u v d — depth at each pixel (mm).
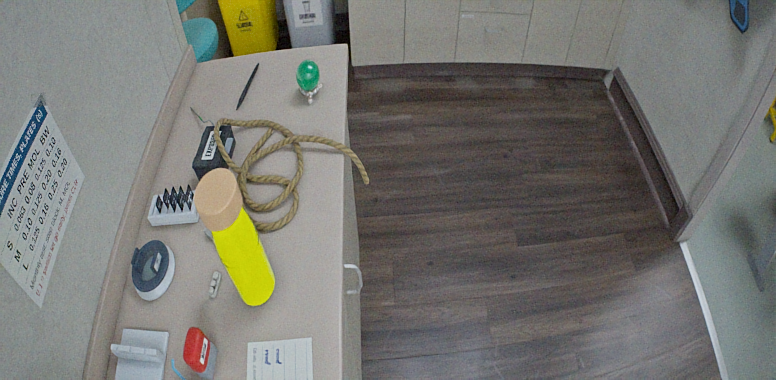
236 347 526
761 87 951
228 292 573
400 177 1834
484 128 2014
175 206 631
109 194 552
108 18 526
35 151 357
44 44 363
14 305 298
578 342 1383
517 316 1458
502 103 2125
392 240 1651
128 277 577
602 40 2032
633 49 1907
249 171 707
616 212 1720
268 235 632
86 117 482
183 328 536
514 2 1884
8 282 291
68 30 416
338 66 874
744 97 1071
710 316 1371
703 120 1365
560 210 1730
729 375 1196
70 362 402
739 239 1596
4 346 267
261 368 510
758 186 1817
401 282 1546
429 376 1341
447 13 1924
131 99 624
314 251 617
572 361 1343
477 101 2129
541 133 2003
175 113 793
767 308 1336
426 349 1397
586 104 2151
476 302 1496
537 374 1327
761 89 952
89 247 486
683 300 1437
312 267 601
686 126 1499
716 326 1340
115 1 542
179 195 620
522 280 1542
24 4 306
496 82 2226
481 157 1904
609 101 2180
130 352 477
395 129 2004
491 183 1816
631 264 1560
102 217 528
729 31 1111
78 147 462
